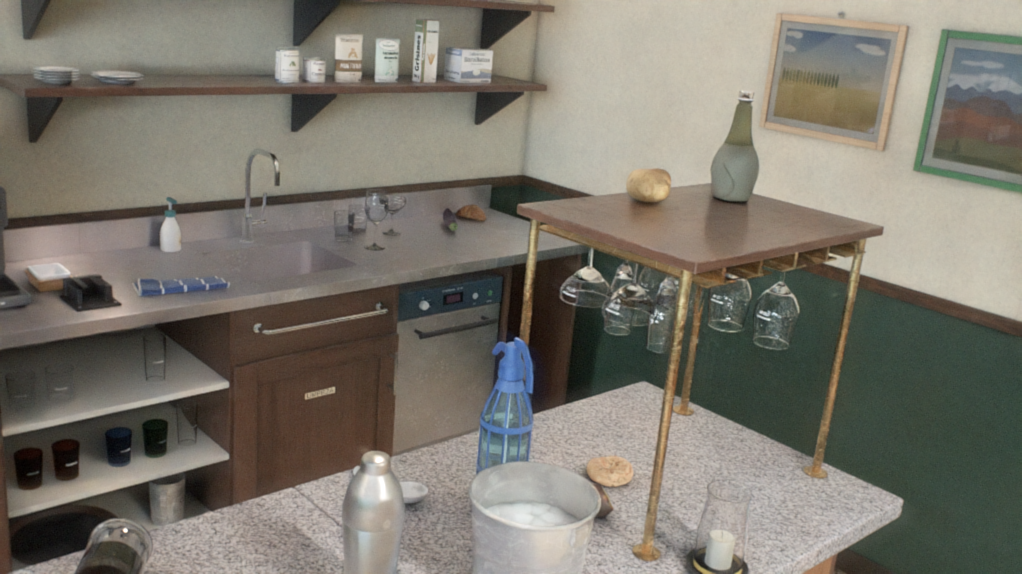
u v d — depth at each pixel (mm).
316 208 3668
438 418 3620
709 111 3569
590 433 2081
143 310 2699
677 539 1707
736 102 3478
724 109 3519
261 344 3011
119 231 3198
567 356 3984
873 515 1848
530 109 4265
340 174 3725
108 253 3167
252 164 3472
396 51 3488
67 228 3085
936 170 2963
